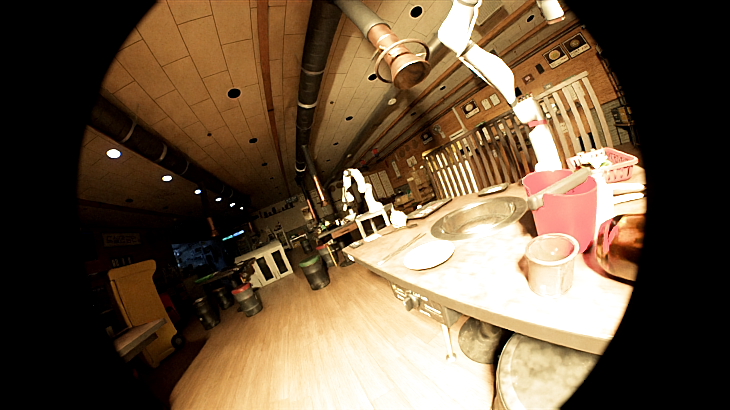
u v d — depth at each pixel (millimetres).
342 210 9475
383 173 8757
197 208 3430
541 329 76
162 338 626
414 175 5516
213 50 655
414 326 852
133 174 925
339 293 1737
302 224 8537
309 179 6756
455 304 207
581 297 58
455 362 464
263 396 440
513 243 243
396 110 3480
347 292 1702
